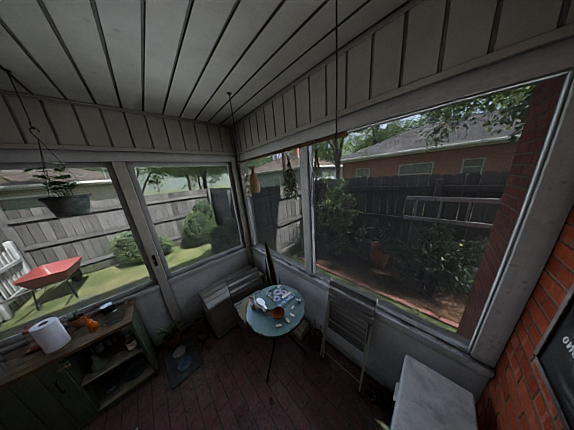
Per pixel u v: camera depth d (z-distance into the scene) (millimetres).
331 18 707
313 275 1664
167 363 1652
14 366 1011
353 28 766
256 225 2358
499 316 720
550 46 477
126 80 989
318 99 1079
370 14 700
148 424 1222
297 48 864
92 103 1198
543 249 587
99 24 645
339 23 744
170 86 1101
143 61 866
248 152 1937
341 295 1358
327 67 980
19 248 2977
